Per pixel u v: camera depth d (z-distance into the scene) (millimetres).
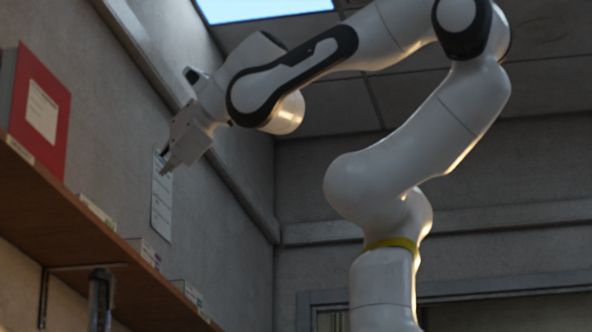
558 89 5289
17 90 2474
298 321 5419
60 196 2480
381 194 1785
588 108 5483
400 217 1846
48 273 2955
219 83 1971
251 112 1856
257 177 5375
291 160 5738
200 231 4400
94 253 2847
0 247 2717
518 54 4966
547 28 4753
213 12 4580
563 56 4995
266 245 5450
